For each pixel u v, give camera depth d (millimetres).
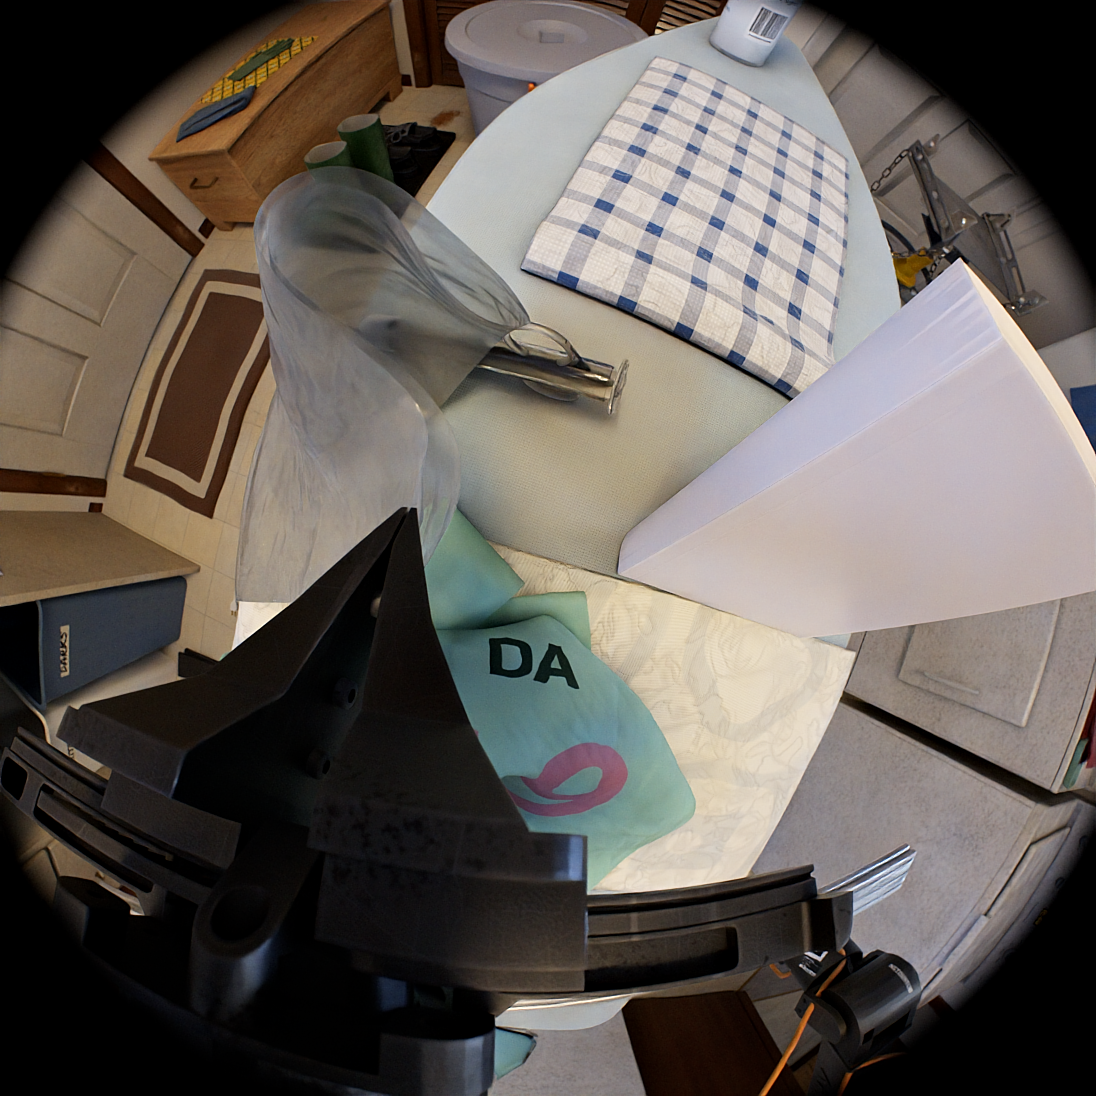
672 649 229
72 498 801
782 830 1083
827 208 217
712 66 205
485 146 197
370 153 724
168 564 899
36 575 452
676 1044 1024
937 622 836
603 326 214
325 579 75
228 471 1010
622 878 237
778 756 243
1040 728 452
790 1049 130
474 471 213
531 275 208
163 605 903
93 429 816
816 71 550
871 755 897
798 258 218
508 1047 246
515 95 602
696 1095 721
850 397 70
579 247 194
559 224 193
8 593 351
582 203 201
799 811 1058
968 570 91
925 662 837
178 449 976
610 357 216
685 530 144
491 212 202
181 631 1018
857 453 73
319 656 64
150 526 983
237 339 975
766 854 1090
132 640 777
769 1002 1470
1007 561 77
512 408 213
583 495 220
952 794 597
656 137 202
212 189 685
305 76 547
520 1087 560
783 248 217
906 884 583
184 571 939
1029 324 817
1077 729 357
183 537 1003
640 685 228
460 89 969
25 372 479
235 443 1000
